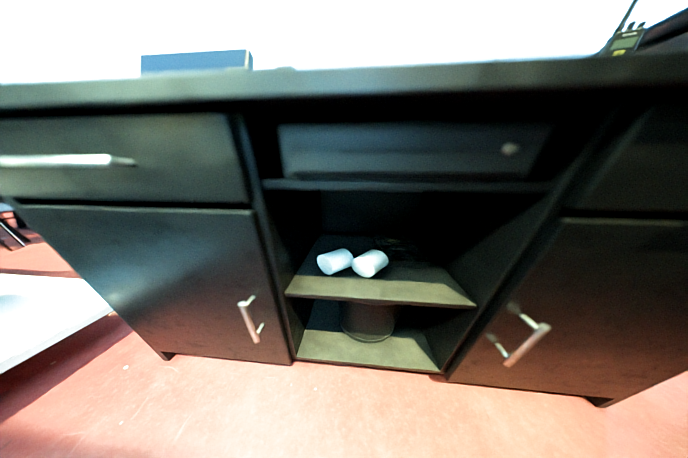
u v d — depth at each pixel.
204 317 0.457
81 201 0.400
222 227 0.306
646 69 0.156
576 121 0.232
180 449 0.425
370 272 0.467
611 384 0.437
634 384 0.428
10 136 0.259
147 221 0.315
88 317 0.594
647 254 0.259
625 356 0.379
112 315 0.825
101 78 0.197
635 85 0.163
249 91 0.191
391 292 0.426
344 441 0.439
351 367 0.608
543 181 0.268
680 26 1.516
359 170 0.256
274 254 0.356
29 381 0.561
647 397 0.530
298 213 0.494
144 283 0.408
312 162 0.256
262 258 0.335
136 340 0.702
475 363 0.447
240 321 0.450
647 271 0.273
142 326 0.512
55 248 0.378
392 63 0.169
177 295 0.419
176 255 0.352
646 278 0.279
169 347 0.565
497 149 0.227
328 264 0.474
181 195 0.282
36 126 0.248
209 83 0.190
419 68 0.169
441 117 0.255
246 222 0.296
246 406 0.504
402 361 0.550
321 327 0.671
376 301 0.409
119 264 0.382
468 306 0.389
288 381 0.566
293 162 0.259
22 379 0.567
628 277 0.281
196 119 0.224
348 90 0.182
